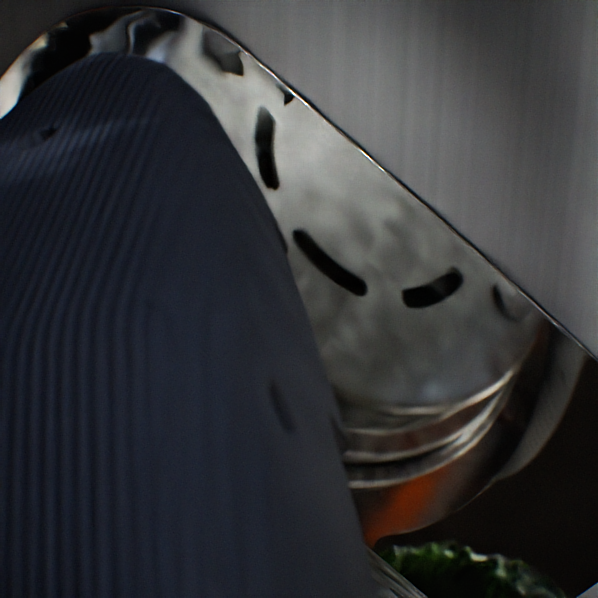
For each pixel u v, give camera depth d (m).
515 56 0.083
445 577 0.104
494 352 0.093
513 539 0.102
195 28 0.083
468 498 0.100
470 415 0.096
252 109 0.085
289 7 0.082
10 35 0.085
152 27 0.083
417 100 0.085
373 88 0.085
